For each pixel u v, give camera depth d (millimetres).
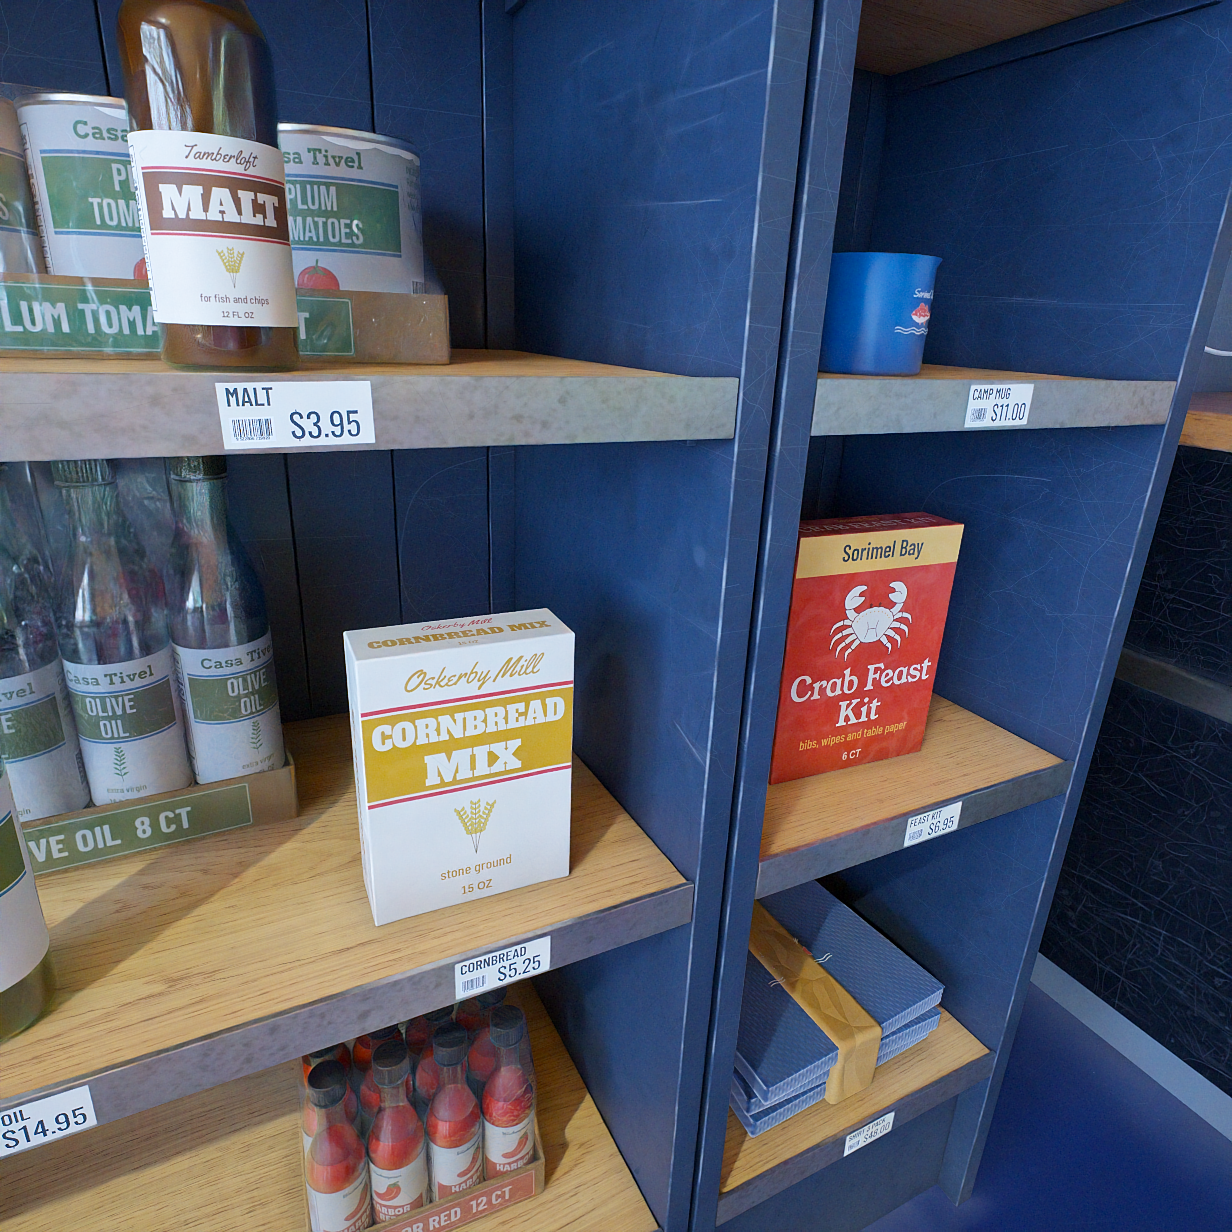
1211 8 579
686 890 559
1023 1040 1181
